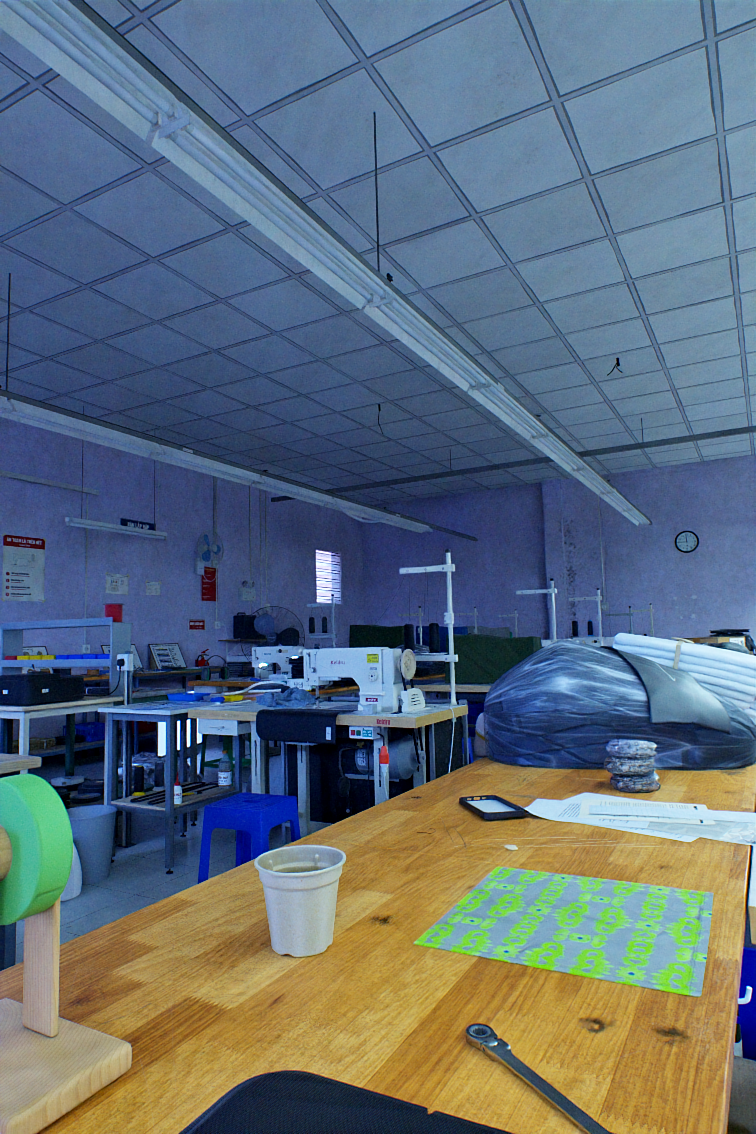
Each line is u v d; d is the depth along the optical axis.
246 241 4.032
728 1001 0.590
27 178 3.452
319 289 4.610
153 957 0.700
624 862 0.956
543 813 1.226
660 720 1.586
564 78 2.914
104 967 0.681
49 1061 0.491
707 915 0.767
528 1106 0.465
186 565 8.335
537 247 4.176
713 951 0.683
